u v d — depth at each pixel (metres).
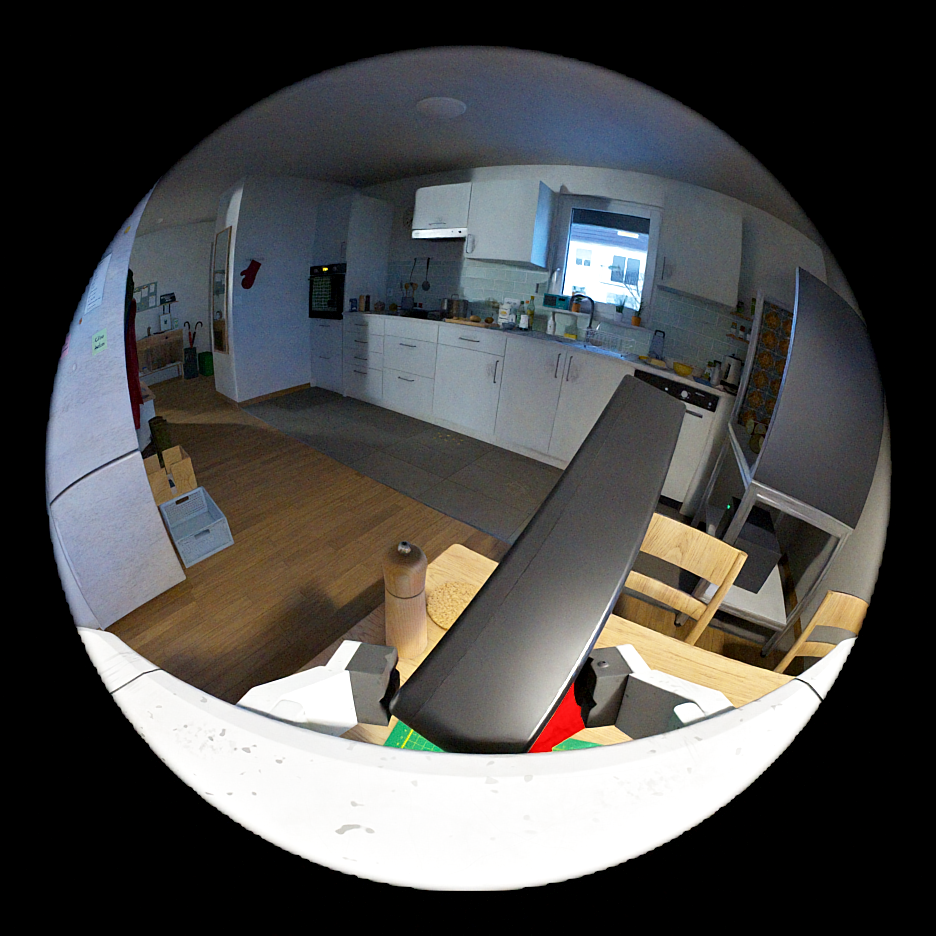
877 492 0.689
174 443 2.346
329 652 0.408
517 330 2.636
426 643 0.433
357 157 2.189
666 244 1.787
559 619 0.082
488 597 0.085
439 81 0.974
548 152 1.928
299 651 1.099
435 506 2.044
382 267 3.373
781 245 1.440
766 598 1.160
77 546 0.645
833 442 0.737
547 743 0.314
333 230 2.902
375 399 3.443
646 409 0.135
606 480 0.111
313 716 0.062
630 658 0.077
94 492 0.733
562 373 2.309
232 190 2.186
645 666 0.072
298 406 3.278
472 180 2.587
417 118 1.493
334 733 0.066
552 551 0.094
